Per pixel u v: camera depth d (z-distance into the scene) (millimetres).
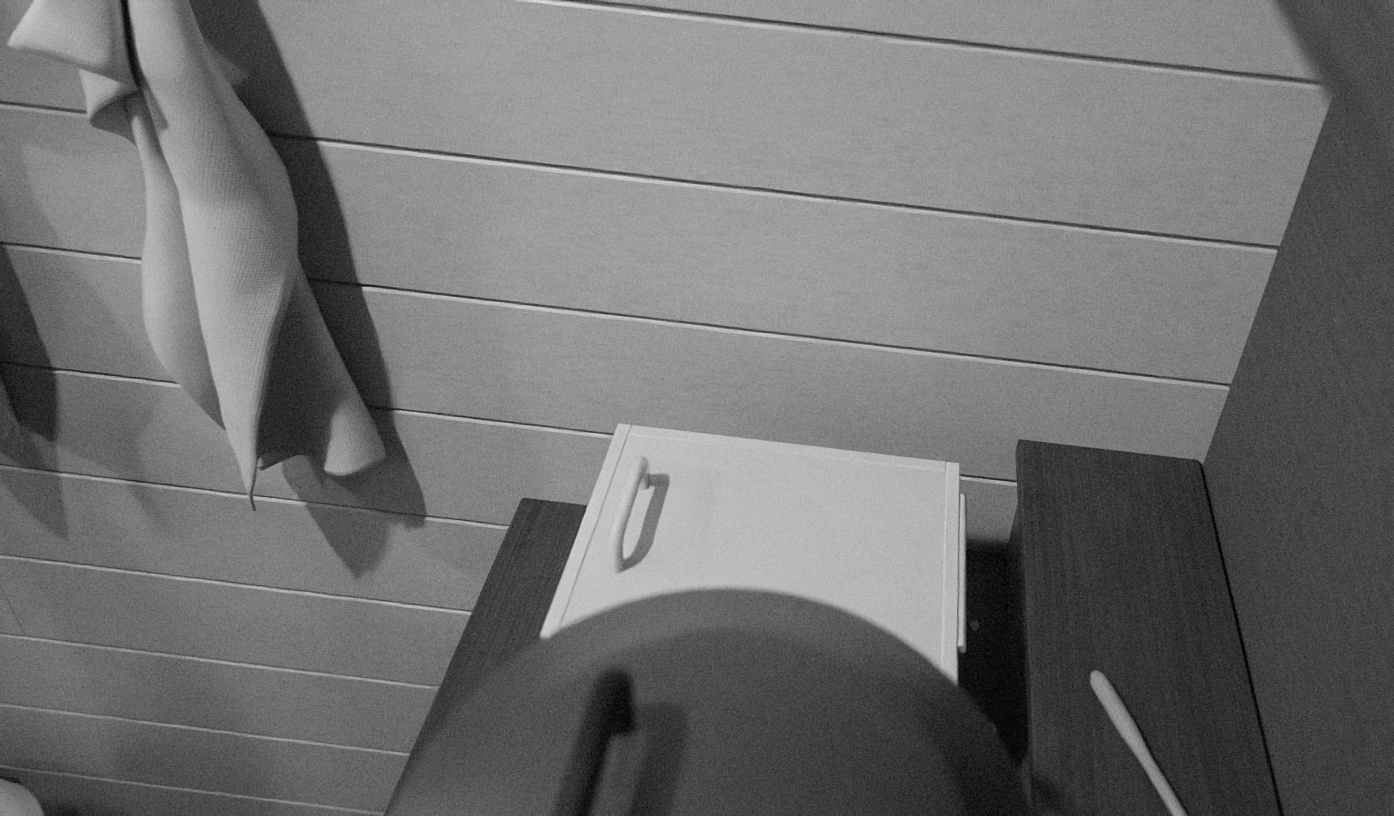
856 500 891
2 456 1146
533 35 848
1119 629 867
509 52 857
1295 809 746
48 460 1144
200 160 829
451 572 1192
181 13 779
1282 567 817
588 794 378
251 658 1302
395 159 917
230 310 897
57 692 1369
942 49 830
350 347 1031
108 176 948
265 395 939
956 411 1019
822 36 831
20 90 908
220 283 885
